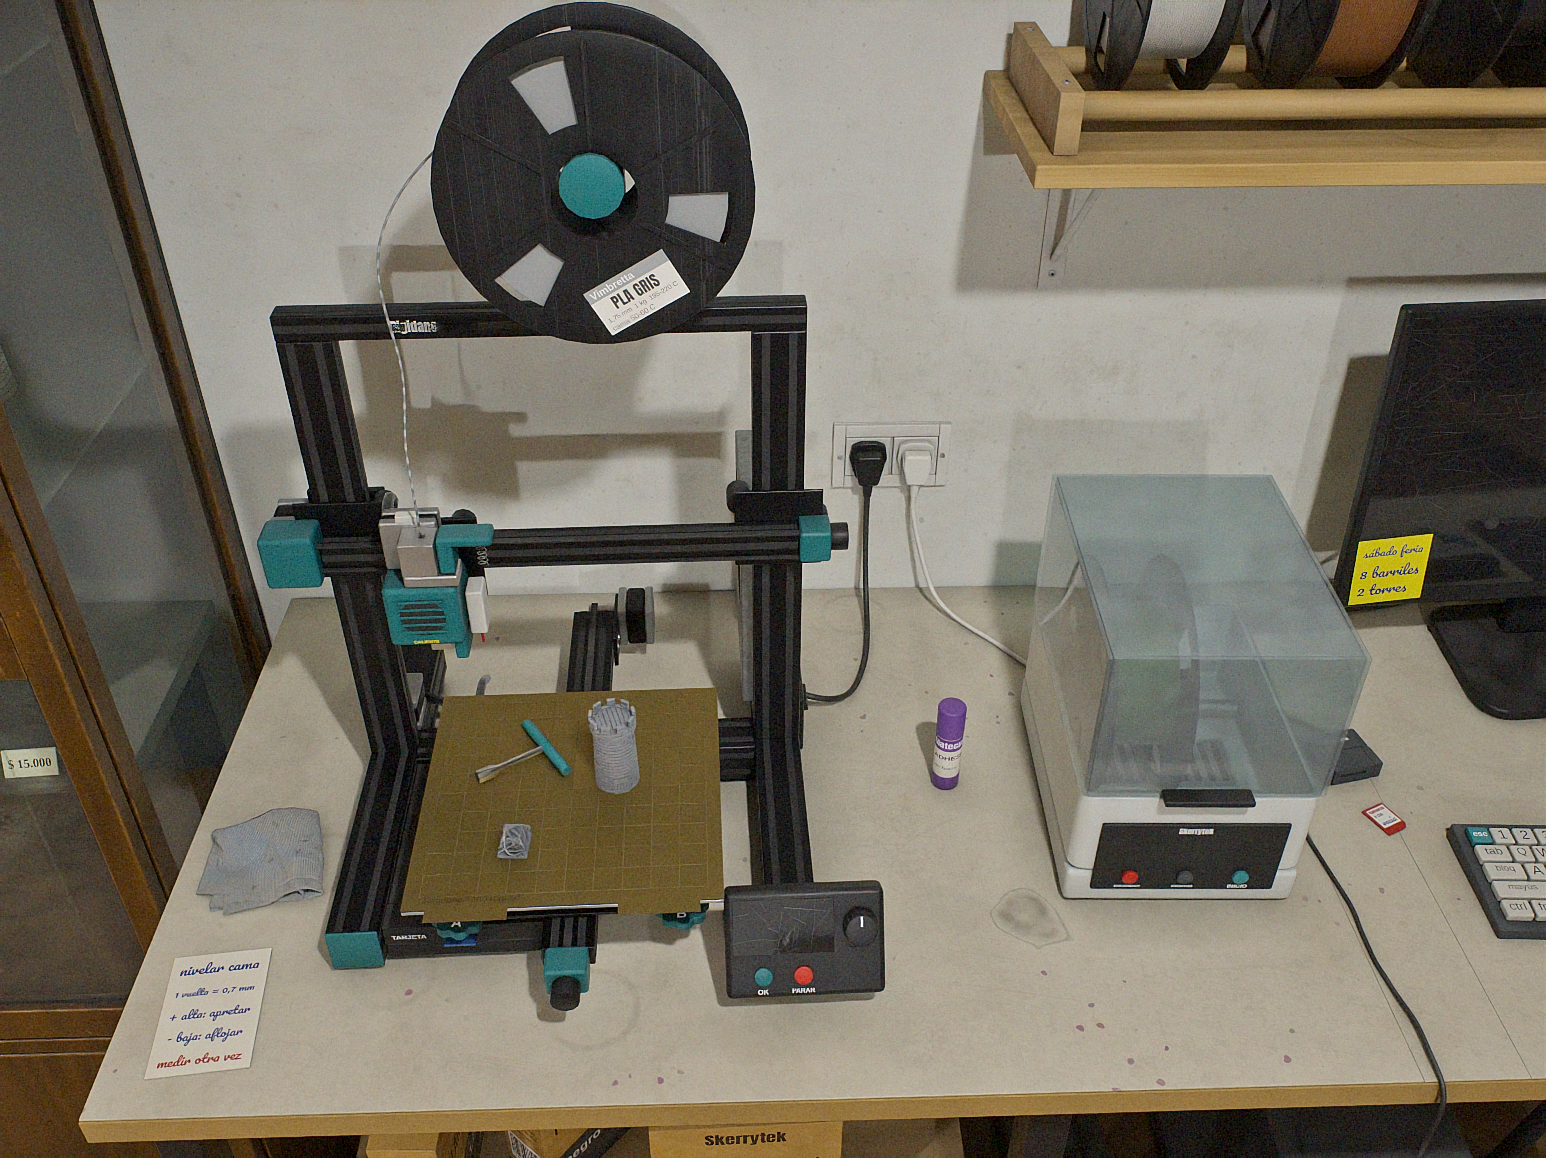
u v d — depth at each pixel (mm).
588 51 798
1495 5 983
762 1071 1016
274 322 967
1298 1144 1349
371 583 1105
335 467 1040
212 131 1182
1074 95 975
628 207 890
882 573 1489
